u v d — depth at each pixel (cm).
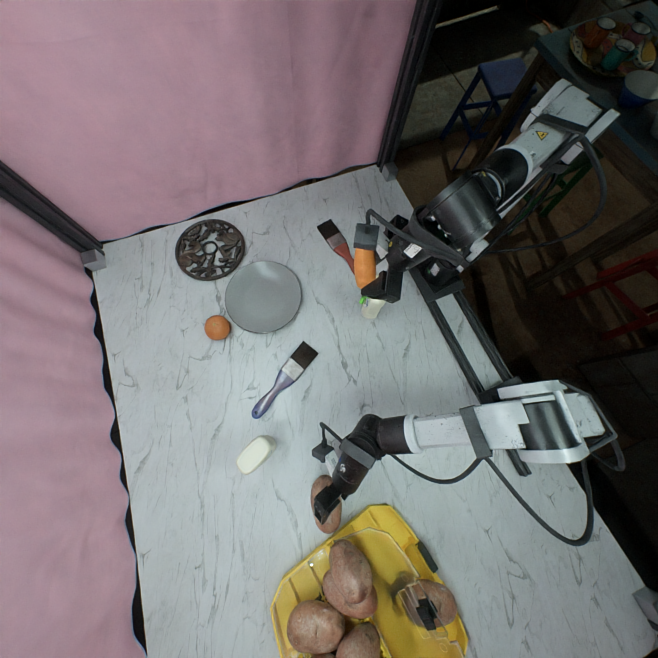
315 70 65.2
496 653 57.7
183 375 71.0
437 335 77.8
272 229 85.9
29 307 57.6
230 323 75.9
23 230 63.2
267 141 73.8
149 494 62.7
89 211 72.1
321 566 59.9
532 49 241.2
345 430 68.8
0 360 48.1
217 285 79.2
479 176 32.0
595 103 39.9
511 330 163.2
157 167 68.8
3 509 41.3
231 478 64.3
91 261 75.6
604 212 193.1
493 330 162.7
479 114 216.6
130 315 75.2
